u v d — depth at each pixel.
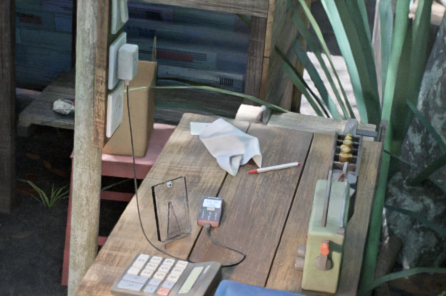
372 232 3.499
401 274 3.500
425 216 3.692
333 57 5.606
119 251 2.168
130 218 2.292
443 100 3.551
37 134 4.505
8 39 3.621
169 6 4.427
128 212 2.315
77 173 2.148
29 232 3.779
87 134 2.107
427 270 3.515
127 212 2.315
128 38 4.541
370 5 6.463
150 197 2.383
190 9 4.411
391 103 3.476
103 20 1.975
